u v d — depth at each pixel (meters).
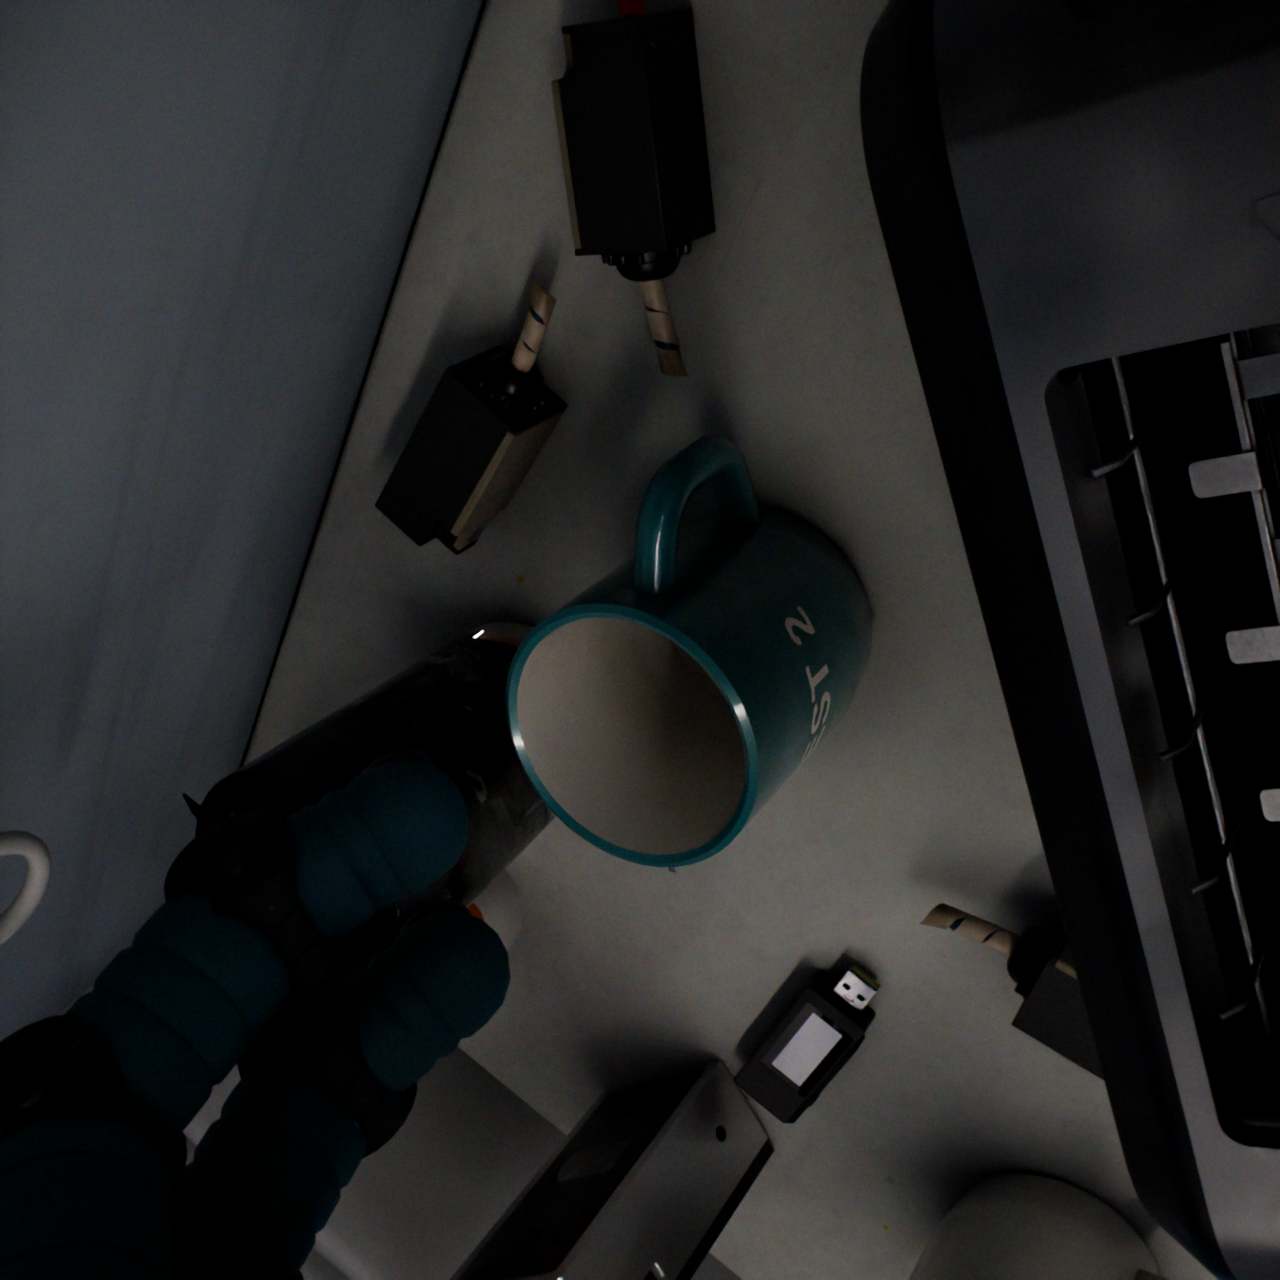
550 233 0.489
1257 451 0.274
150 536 0.506
